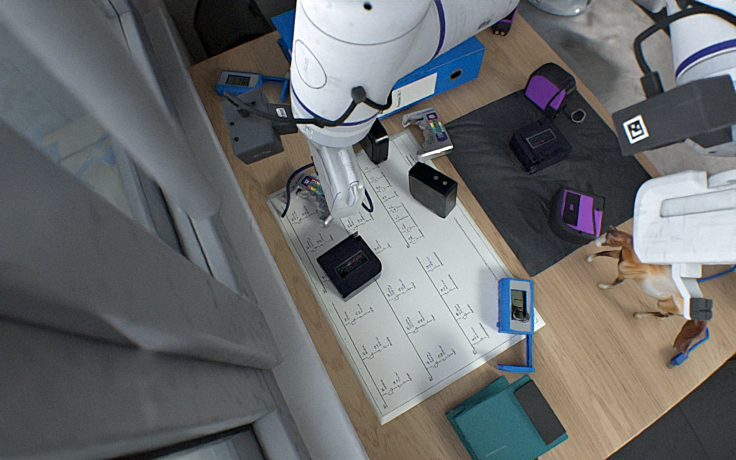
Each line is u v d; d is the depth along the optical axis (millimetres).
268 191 720
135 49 482
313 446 412
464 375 602
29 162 121
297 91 380
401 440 572
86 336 147
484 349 615
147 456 193
